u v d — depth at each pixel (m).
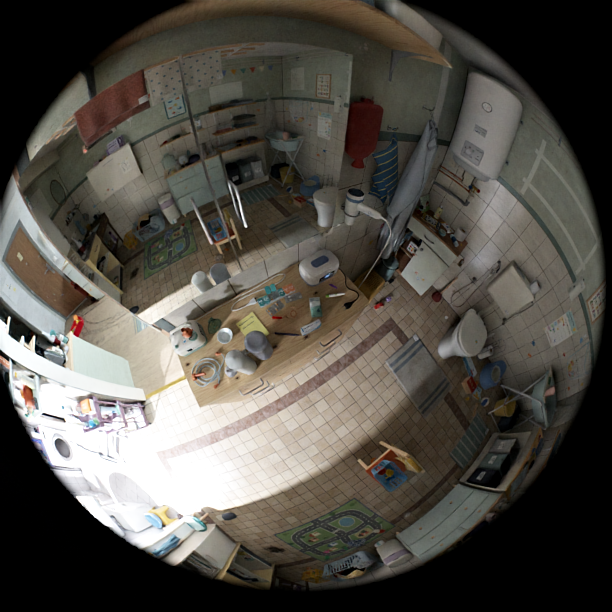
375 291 1.822
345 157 0.697
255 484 1.007
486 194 0.944
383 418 1.330
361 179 0.865
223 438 1.242
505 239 0.950
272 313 0.958
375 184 0.871
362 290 1.903
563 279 0.398
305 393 1.489
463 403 1.267
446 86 0.438
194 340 0.782
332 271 0.999
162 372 1.517
